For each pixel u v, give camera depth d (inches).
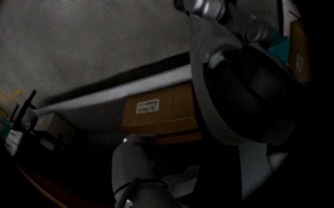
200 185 25.27
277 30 26.95
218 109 5.93
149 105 29.09
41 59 41.62
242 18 18.49
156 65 38.81
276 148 4.47
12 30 34.18
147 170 5.03
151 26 31.93
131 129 27.98
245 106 4.46
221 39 8.30
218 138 5.79
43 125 42.67
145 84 30.62
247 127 4.41
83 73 43.48
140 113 28.49
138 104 30.49
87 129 50.27
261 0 23.50
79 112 42.15
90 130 50.41
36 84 51.77
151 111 27.76
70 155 50.03
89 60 39.84
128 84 31.25
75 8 29.94
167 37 33.30
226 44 8.41
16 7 28.64
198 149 33.21
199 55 9.25
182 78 28.63
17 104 73.75
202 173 27.59
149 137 9.16
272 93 3.75
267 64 4.05
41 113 50.08
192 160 31.62
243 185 19.55
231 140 5.25
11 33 35.02
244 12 18.06
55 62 41.77
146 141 9.01
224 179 7.85
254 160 22.69
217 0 12.71
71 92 50.96
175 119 24.31
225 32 9.02
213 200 19.17
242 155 25.60
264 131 4.05
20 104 72.28
